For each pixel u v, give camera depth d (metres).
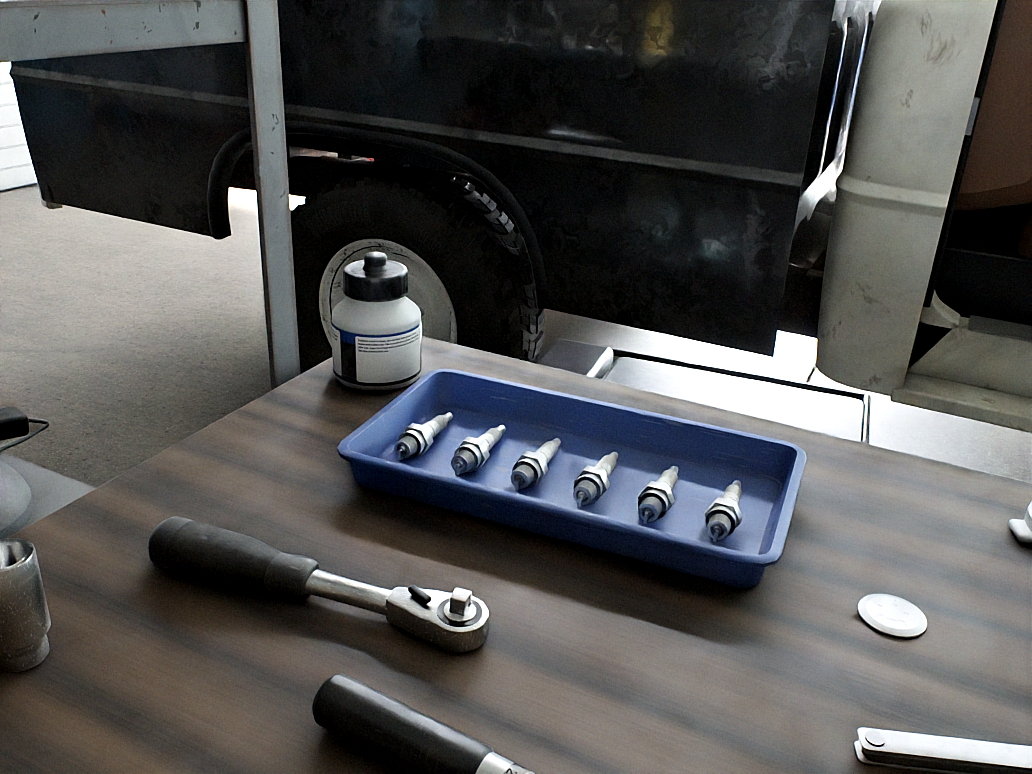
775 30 1.588
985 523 0.633
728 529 0.579
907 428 2.713
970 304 1.836
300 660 0.482
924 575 0.576
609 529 0.559
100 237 4.018
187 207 2.360
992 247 1.831
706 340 1.873
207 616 0.510
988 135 1.680
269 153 0.776
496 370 0.825
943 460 2.546
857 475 0.685
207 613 0.512
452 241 2.117
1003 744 0.440
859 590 0.559
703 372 2.772
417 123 1.956
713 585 0.556
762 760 0.436
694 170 1.722
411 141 1.970
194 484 0.631
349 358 0.759
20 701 0.447
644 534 0.551
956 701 0.477
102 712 0.444
